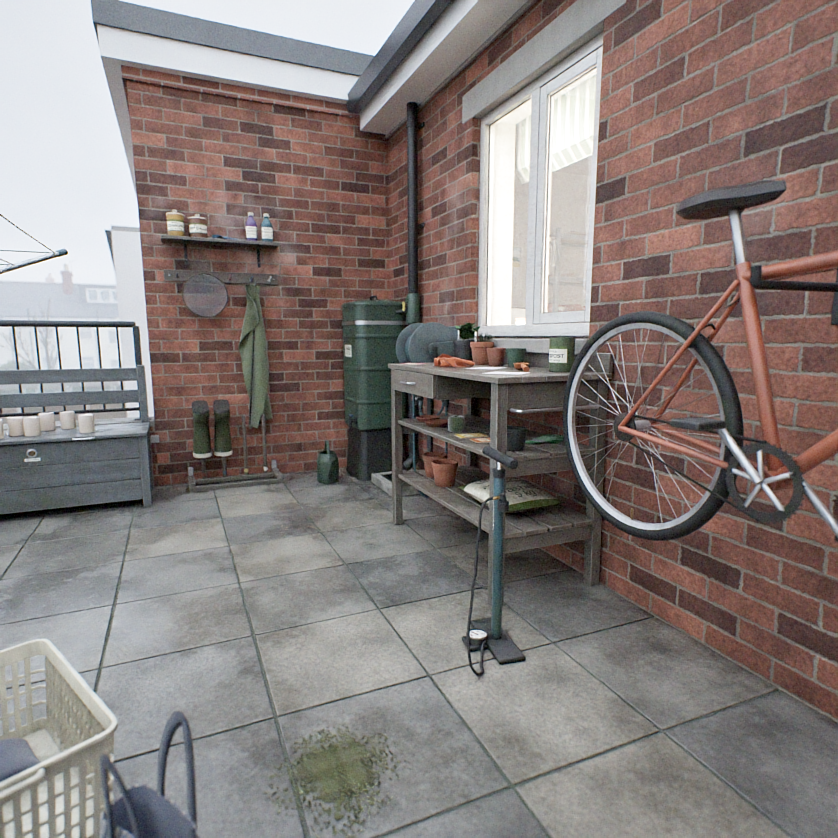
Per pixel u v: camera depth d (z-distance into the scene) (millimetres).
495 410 1995
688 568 1901
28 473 3108
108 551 2675
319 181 3981
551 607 2104
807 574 1544
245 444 3857
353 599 2171
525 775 1309
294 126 3868
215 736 1442
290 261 3974
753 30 1596
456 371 2288
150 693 1615
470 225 3100
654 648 1835
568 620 2009
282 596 2200
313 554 2616
